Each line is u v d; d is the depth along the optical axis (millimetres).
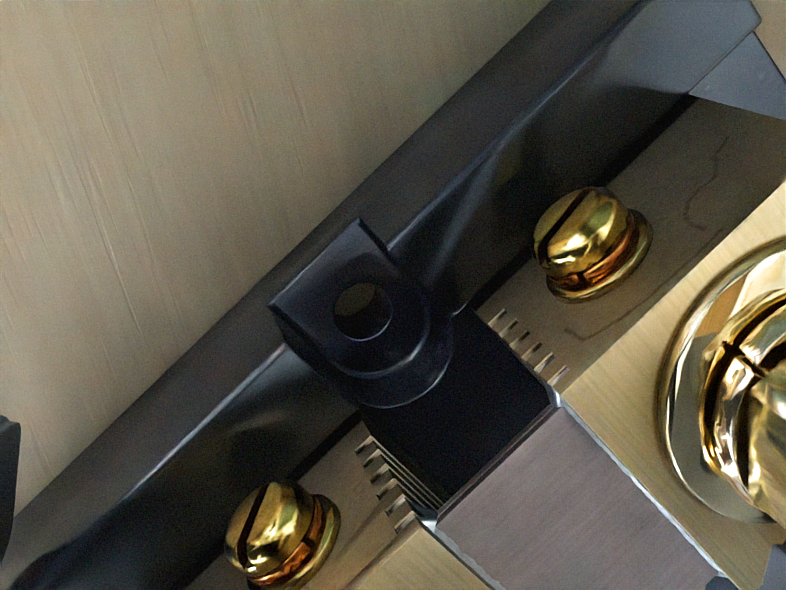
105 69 96
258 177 103
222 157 102
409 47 103
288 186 104
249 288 106
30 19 93
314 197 105
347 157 105
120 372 106
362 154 105
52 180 98
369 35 102
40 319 102
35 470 106
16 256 99
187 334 106
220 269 105
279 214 105
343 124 104
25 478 106
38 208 98
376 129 105
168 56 97
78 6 94
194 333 106
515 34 106
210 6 97
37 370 103
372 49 102
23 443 105
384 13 101
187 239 103
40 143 97
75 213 99
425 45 103
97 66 96
